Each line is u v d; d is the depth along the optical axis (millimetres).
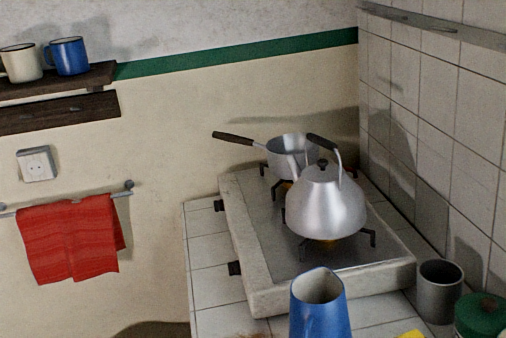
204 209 1476
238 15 1365
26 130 1379
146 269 1653
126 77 1385
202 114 1465
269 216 1224
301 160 1268
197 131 1484
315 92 1494
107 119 1424
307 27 1410
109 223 1463
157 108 1435
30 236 1435
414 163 1195
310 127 1539
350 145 1587
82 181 1489
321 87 1491
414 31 1082
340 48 1451
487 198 917
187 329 1785
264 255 1077
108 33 1329
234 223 1218
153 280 1675
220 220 1406
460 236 1039
